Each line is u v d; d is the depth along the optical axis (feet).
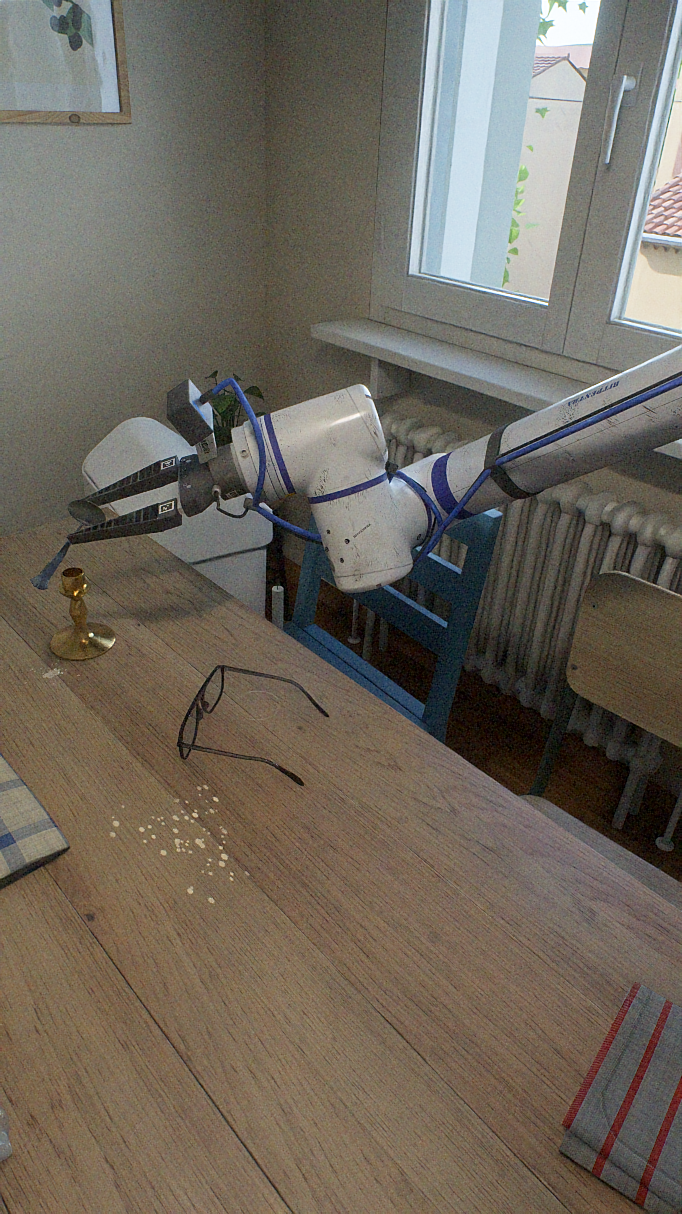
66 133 5.782
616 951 2.322
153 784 2.811
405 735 3.076
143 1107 1.919
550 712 6.081
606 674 3.767
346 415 2.987
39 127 5.648
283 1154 1.845
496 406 5.979
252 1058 2.027
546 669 6.222
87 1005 2.127
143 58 5.917
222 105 6.473
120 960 2.241
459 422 6.297
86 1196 1.760
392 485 3.247
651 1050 2.040
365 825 2.690
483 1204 1.775
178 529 5.134
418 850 2.609
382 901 2.438
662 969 2.279
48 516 6.984
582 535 5.321
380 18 5.605
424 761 2.960
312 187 6.631
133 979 2.194
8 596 3.797
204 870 2.510
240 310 7.415
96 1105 1.919
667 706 3.596
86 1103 1.922
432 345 6.023
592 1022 2.139
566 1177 1.826
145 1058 2.017
